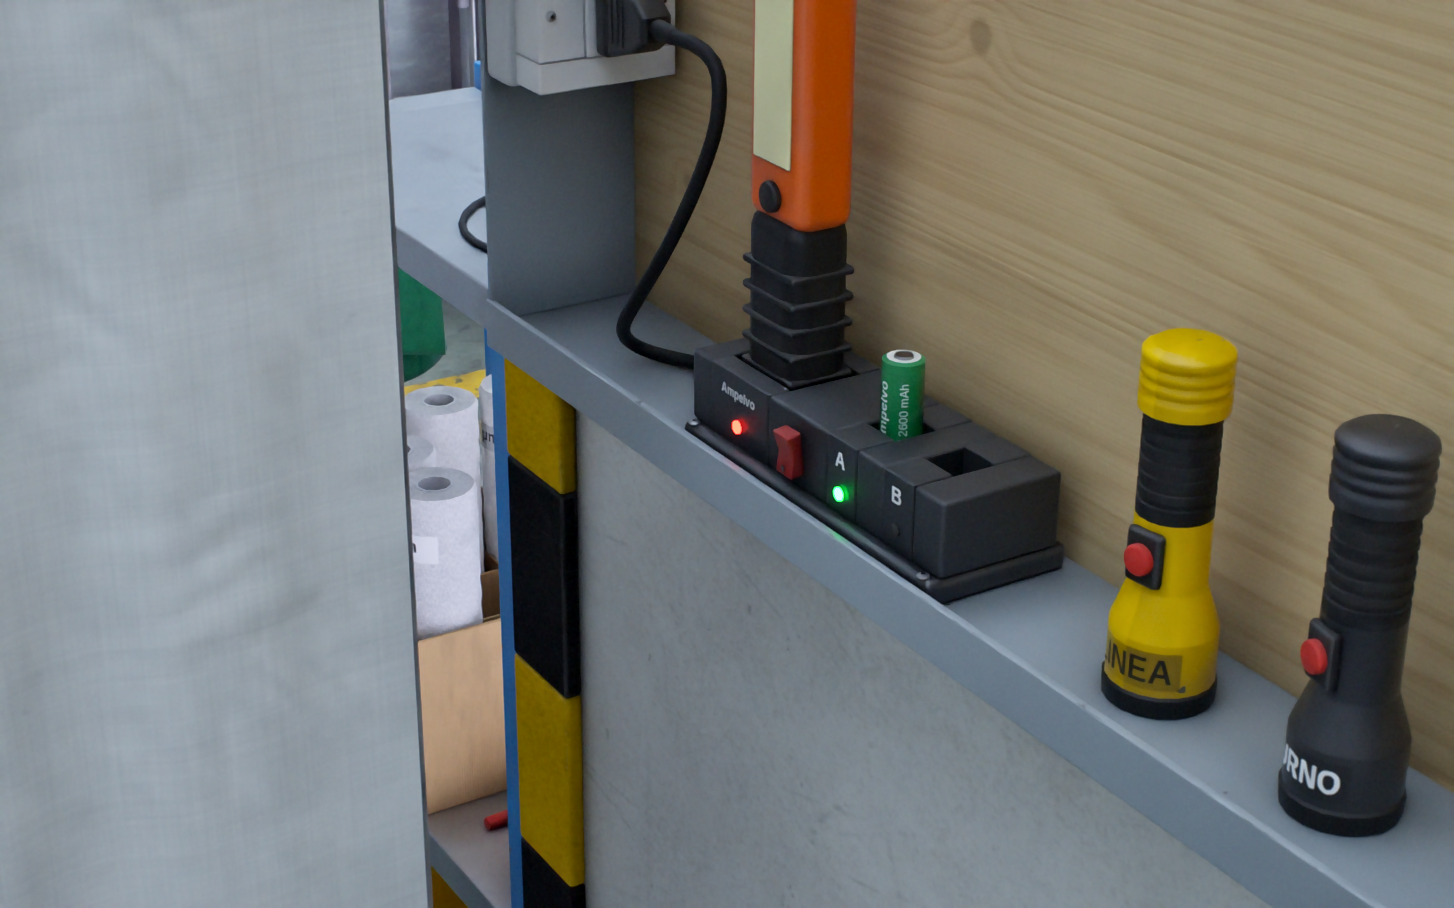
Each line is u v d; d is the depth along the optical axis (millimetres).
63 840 945
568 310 1227
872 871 1191
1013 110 941
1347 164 791
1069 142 915
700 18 1135
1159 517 828
